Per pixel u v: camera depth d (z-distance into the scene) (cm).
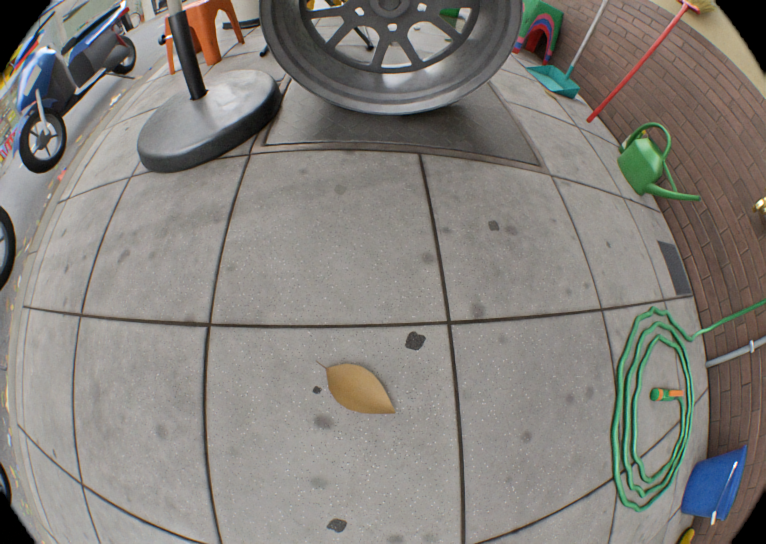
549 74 107.5
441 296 44.9
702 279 53.5
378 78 64.9
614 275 52.9
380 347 40.3
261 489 29.3
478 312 44.4
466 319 43.9
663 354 45.7
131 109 62.7
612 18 54.9
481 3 40.7
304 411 35.2
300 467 31.7
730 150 26.0
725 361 36.7
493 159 61.5
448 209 52.4
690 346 48.4
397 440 35.0
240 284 41.4
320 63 55.6
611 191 68.0
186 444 29.8
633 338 44.4
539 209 56.6
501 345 42.5
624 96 76.5
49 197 53.9
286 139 56.0
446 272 46.7
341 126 59.6
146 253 41.1
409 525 29.5
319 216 48.3
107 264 38.6
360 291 43.6
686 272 64.1
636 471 32.6
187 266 41.4
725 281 40.7
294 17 43.2
